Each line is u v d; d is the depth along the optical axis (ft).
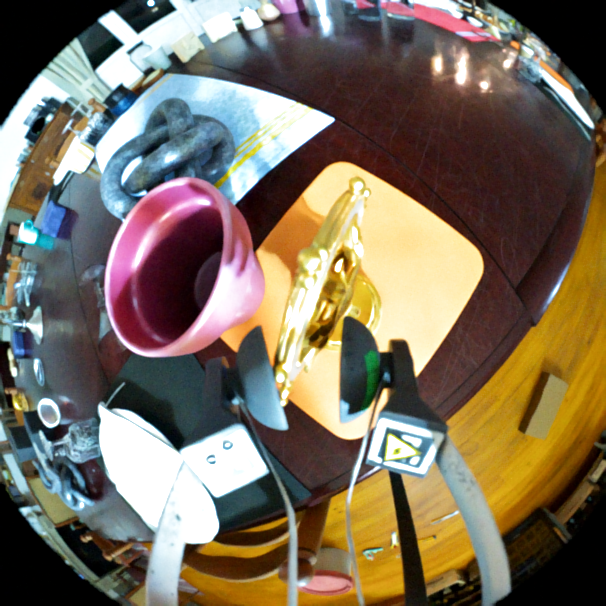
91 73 2.578
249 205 0.949
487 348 0.727
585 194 0.599
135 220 0.594
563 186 0.656
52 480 1.109
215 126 0.682
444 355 0.760
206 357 0.923
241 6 3.986
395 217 0.831
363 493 2.977
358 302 0.685
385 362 0.269
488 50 0.761
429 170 0.823
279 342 0.245
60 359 1.203
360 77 0.929
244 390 0.248
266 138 0.961
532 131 0.704
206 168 0.862
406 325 0.793
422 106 0.850
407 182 0.837
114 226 1.135
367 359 0.244
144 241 0.670
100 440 0.940
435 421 0.167
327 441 0.806
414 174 0.836
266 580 2.973
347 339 0.249
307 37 1.064
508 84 0.733
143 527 0.944
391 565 2.589
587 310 2.356
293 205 0.908
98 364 1.070
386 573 2.556
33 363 1.411
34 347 1.403
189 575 3.317
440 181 0.811
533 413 2.360
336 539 2.922
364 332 0.266
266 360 0.241
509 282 0.731
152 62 1.206
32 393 1.442
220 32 1.230
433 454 0.171
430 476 2.809
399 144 0.856
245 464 0.196
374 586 2.508
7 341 6.273
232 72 1.123
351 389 0.233
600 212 2.189
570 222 0.647
